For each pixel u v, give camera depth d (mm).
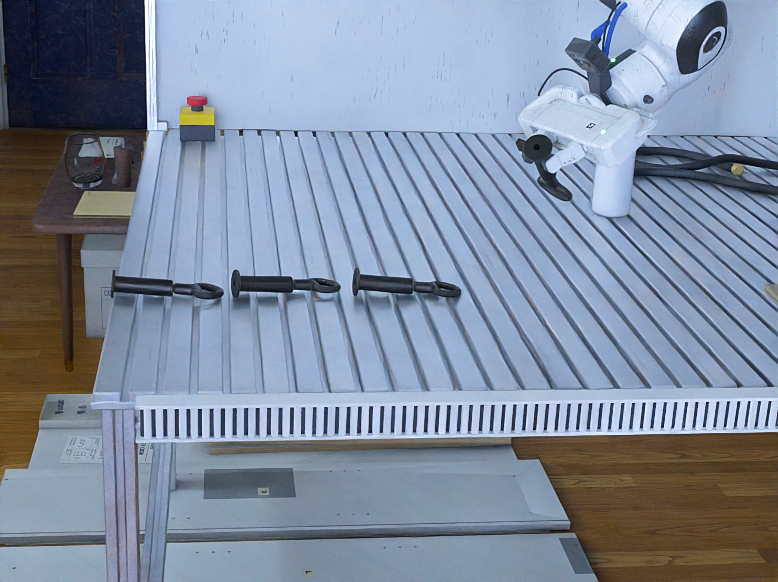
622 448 3218
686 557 2744
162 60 2622
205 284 1764
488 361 1574
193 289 1732
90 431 3179
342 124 2709
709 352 1648
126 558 1529
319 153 2570
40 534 2689
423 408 1465
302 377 1506
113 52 6069
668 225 2153
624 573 2675
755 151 2701
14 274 4233
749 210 2267
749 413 1521
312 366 1537
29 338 3728
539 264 1933
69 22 6004
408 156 2527
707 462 3165
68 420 3183
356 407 1455
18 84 6066
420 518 2815
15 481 2895
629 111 1654
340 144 2597
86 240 3734
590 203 2261
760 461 3182
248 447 3099
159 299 1728
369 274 1858
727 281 1894
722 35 1656
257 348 1614
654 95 1698
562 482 3037
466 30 2673
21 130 6120
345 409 1454
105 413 1464
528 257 1970
